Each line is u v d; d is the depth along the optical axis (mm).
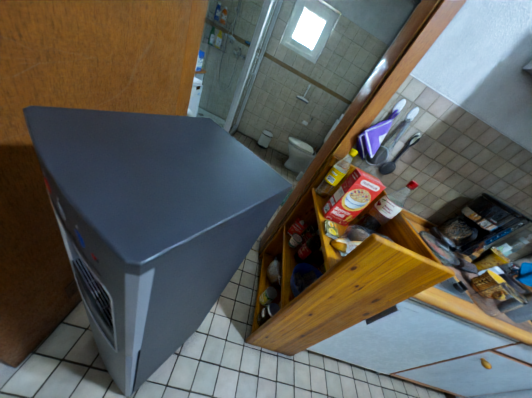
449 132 880
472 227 955
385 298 648
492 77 756
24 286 561
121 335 308
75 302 849
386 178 1045
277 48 2662
